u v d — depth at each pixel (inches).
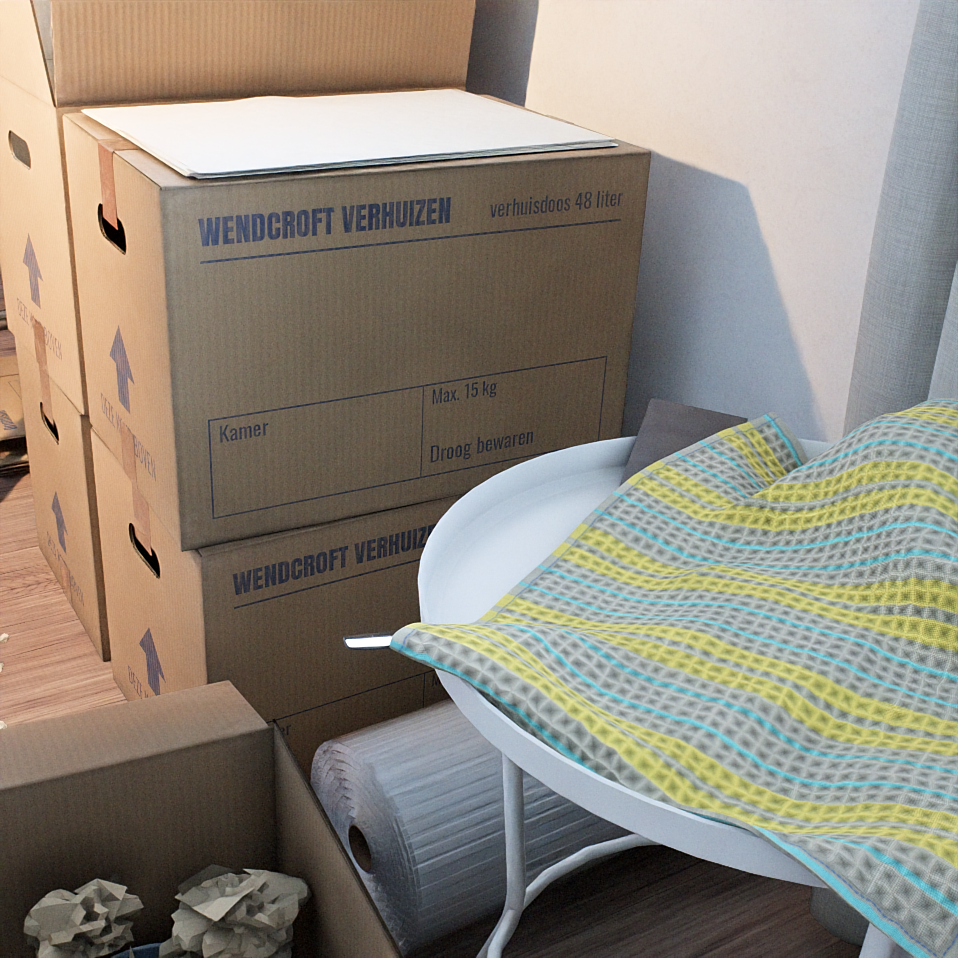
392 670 52.70
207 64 52.41
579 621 29.41
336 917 38.80
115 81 50.79
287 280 43.27
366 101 53.41
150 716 44.10
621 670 26.93
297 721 50.99
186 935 38.72
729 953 47.09
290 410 45.32
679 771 24.35
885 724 25.92
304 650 49.79
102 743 42.01
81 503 59.12
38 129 52.66
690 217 53.37
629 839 40.52
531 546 32.78
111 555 56.07
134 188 42.36
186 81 52.32
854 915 45.32
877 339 41.39
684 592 30.25
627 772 24.09
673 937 47.66
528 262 47.77
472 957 46.35
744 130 49.74
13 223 59.64
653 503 33.78
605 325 50.78
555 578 31.18
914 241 39.35
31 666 61.25
